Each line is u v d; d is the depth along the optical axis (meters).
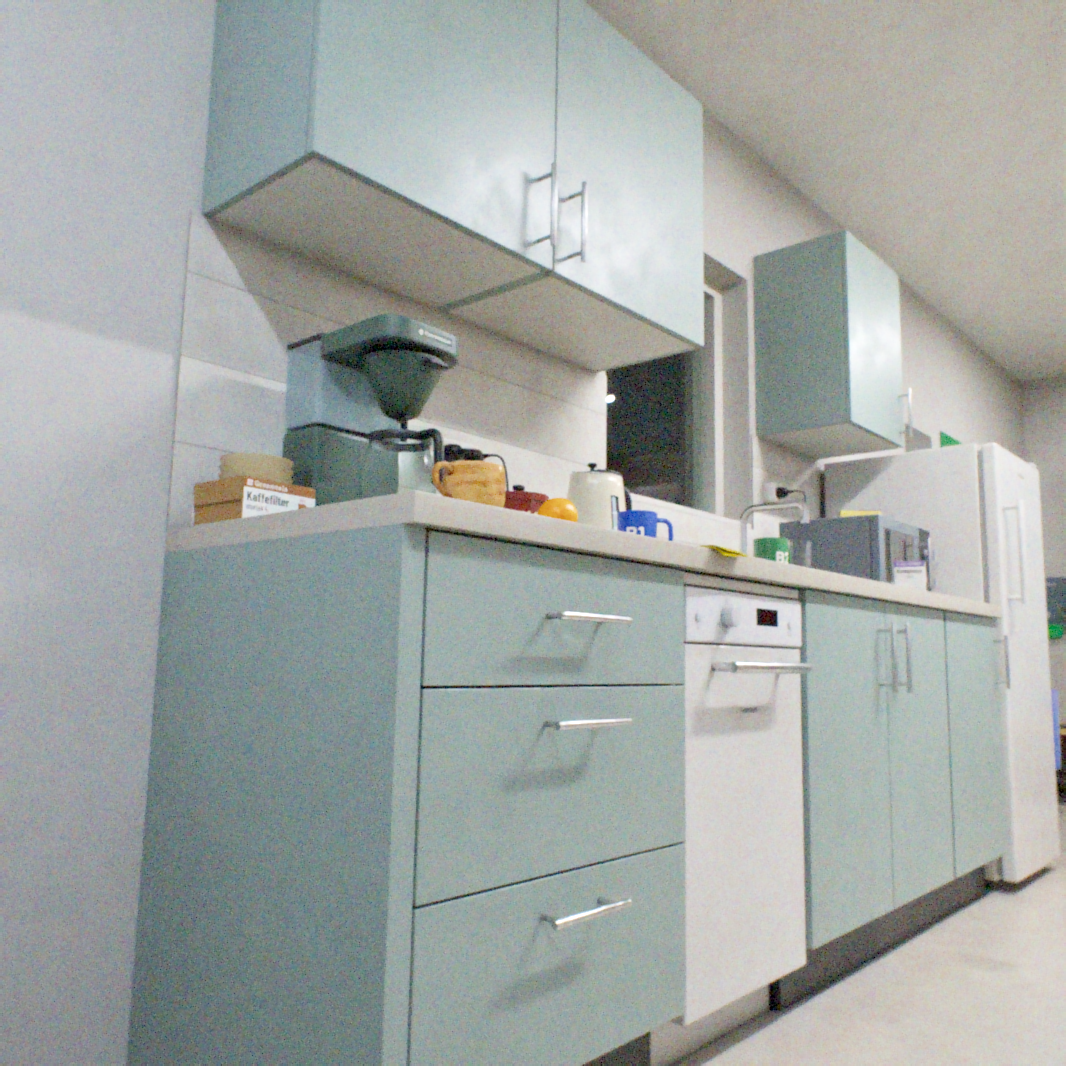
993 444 3.080
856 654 2.133
